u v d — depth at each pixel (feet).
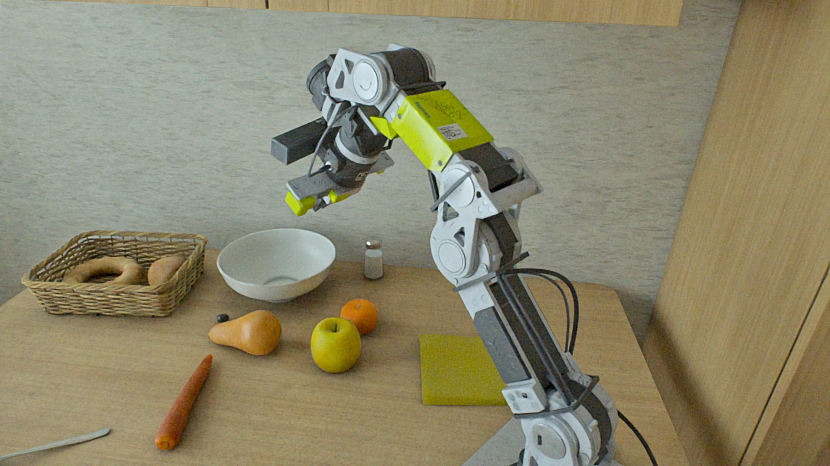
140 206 3.629
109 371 2.501
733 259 2.470
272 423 2.244
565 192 3.184
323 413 2.303
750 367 2.258
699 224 2.851
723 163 2.641
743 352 2.322
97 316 2.887
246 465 2.051
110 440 2.139
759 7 2.424
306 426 2.234
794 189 2.058
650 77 2.834
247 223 3.577
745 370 2.294
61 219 3.767
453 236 1.638
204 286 3.188
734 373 2.381
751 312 2.285
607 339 2.833
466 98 3.012
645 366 2.644
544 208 3.247
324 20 2.924
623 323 2.969
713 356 2.582
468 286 1.690
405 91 1.675
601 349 2.755
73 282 2.951
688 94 2.847
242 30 3.007
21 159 3.586
